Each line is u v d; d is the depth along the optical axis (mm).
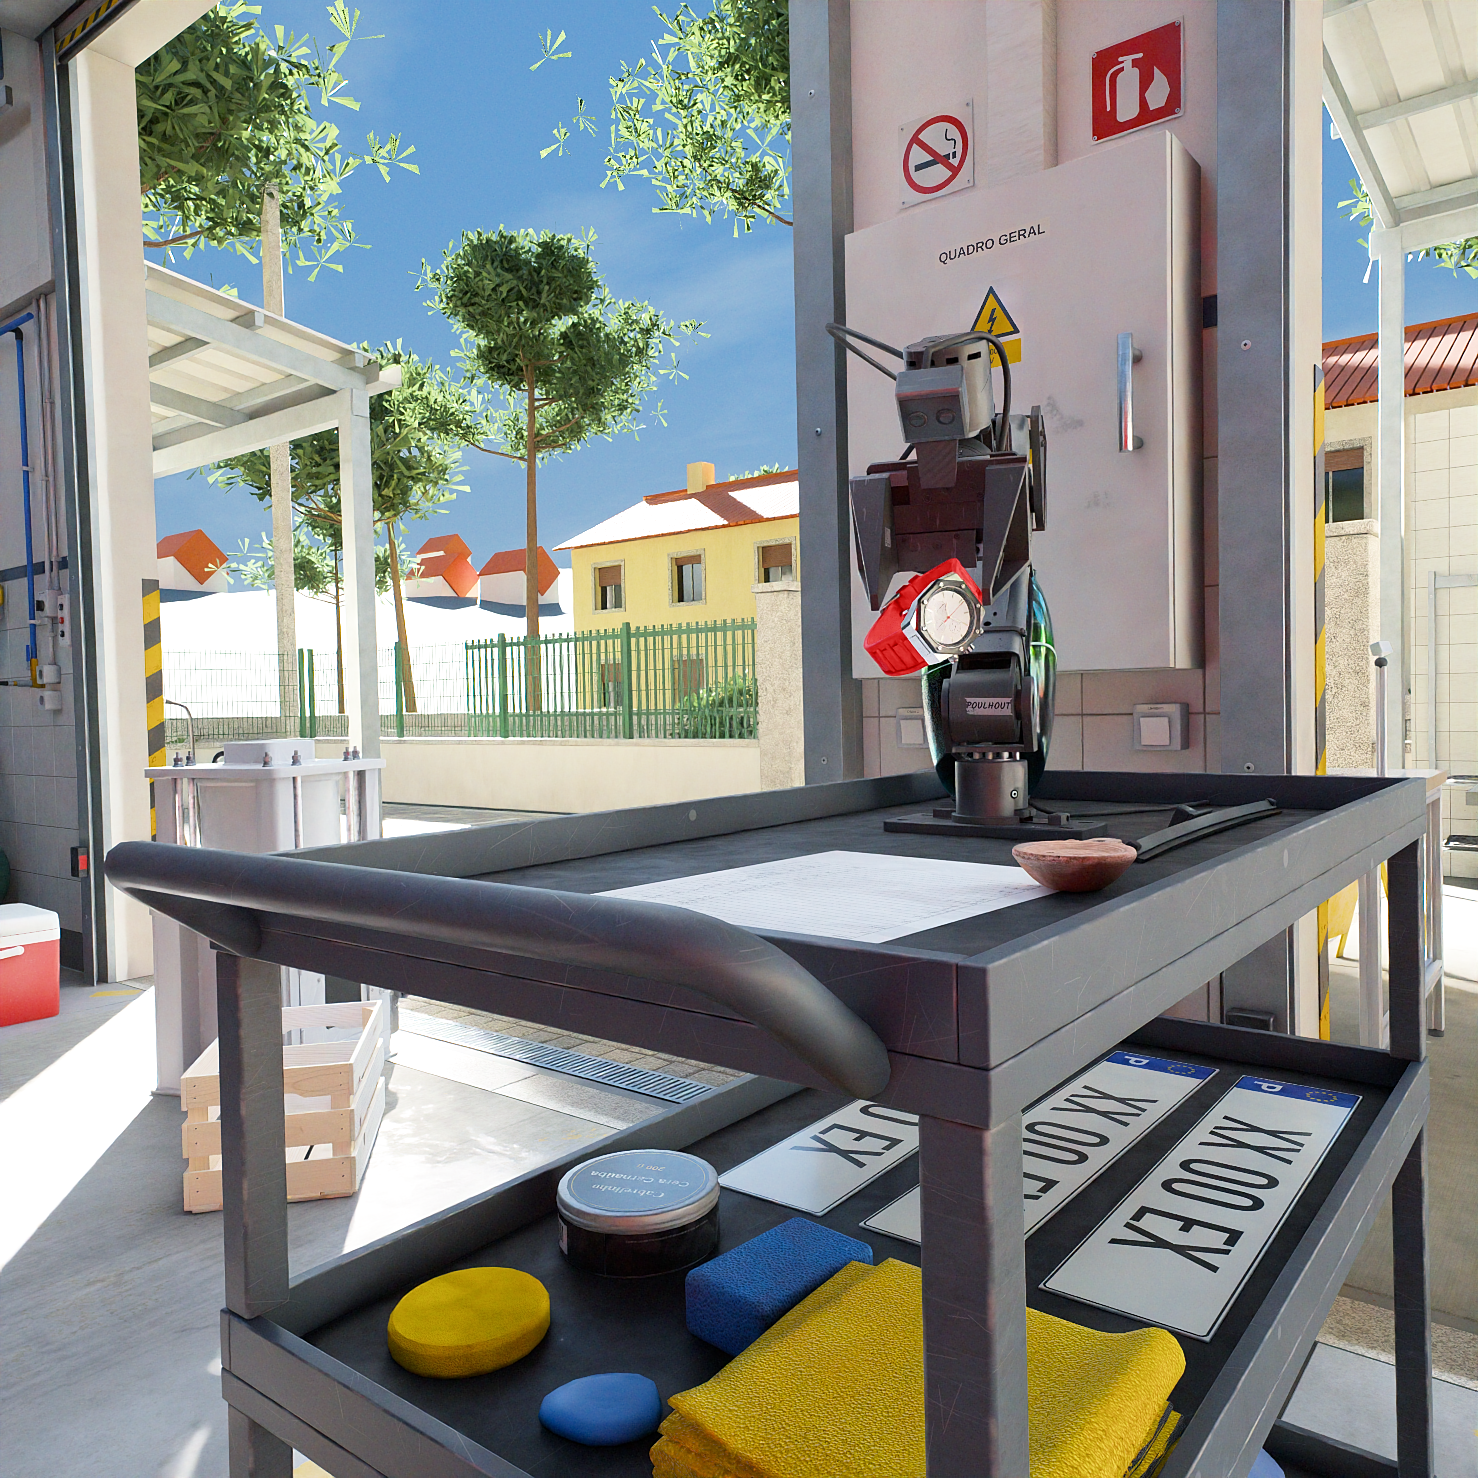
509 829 864
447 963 553
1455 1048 3116
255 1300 688
